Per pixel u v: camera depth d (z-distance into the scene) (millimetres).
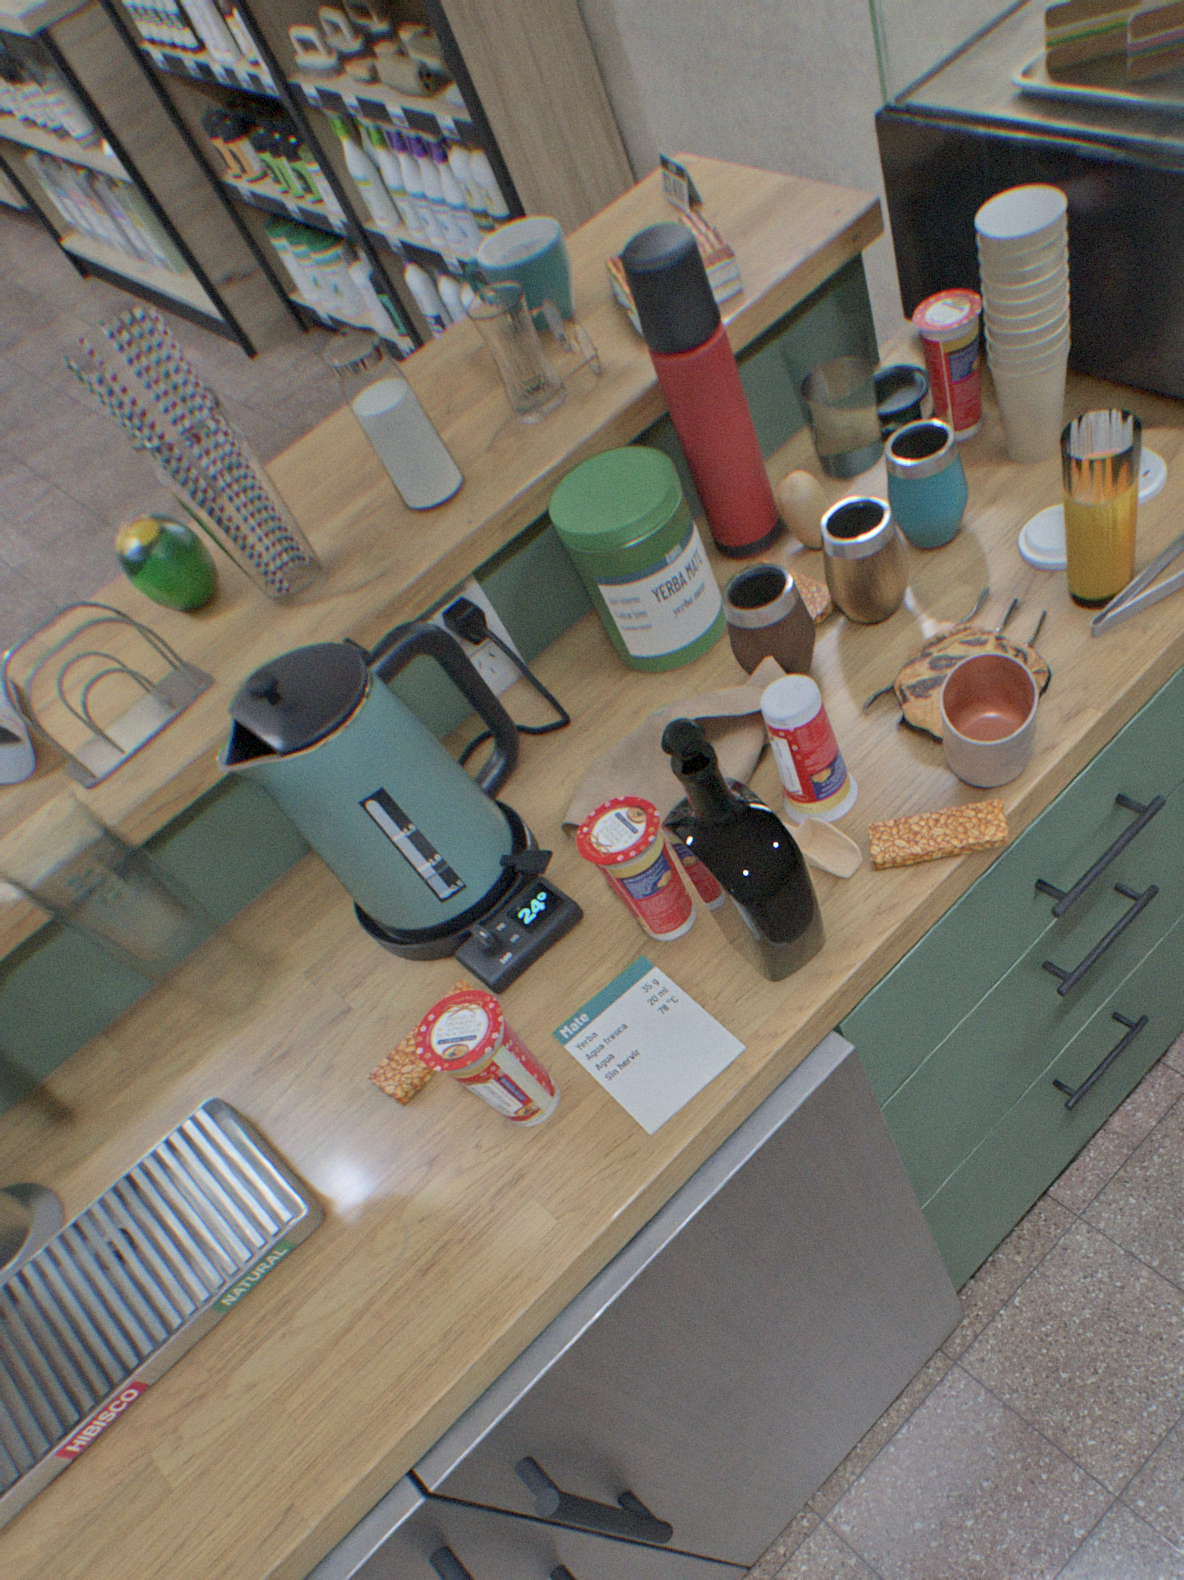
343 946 972
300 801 800
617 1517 899
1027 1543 1471
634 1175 800
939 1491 1526
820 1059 864
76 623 1028
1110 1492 1478
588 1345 816
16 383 3936
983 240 916
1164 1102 1722
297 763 771
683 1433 1043
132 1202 856
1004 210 936
